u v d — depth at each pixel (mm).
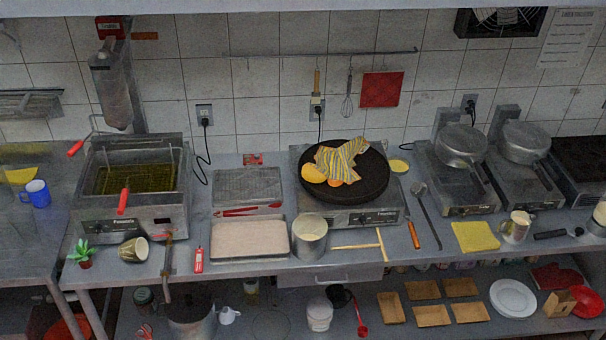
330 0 1204
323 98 2229
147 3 1159
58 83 2036
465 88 2280
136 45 1967
